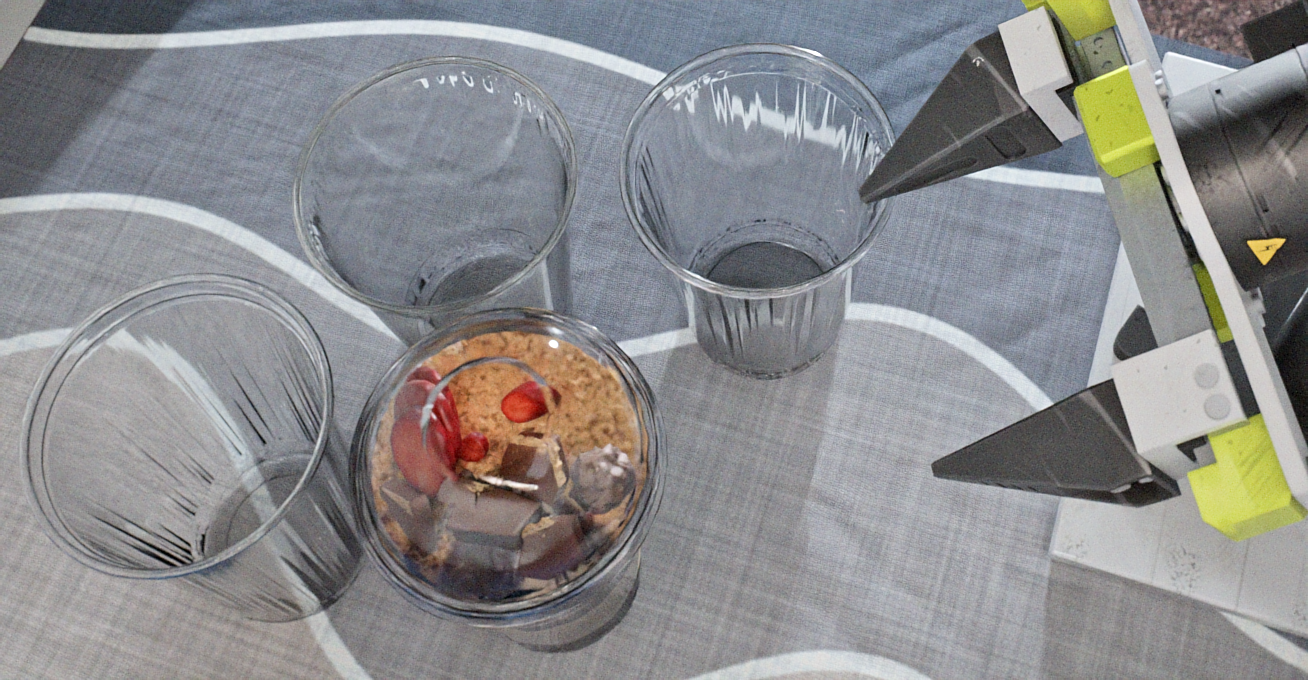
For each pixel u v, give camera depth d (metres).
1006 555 0.622
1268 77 0.431
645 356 0.662
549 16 0.745
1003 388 0.656
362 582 0.616
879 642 0.606
